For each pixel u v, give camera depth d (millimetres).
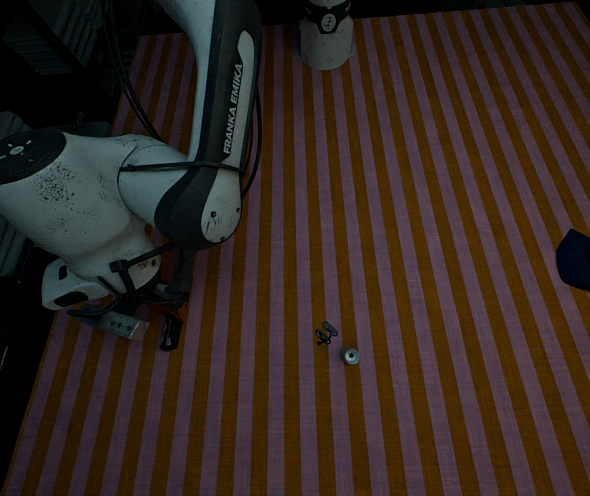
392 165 585
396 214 541
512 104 627
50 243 219
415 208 544
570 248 493
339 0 571
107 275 270
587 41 688
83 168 209
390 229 530
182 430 426
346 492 386
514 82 652
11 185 179
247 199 575
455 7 1468
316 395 433
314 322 474
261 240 538
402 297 481
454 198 547
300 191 574
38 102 1625
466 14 755
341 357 451
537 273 483
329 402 428
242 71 221
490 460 389
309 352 457
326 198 564
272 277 509
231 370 453
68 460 420
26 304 1450
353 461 398
